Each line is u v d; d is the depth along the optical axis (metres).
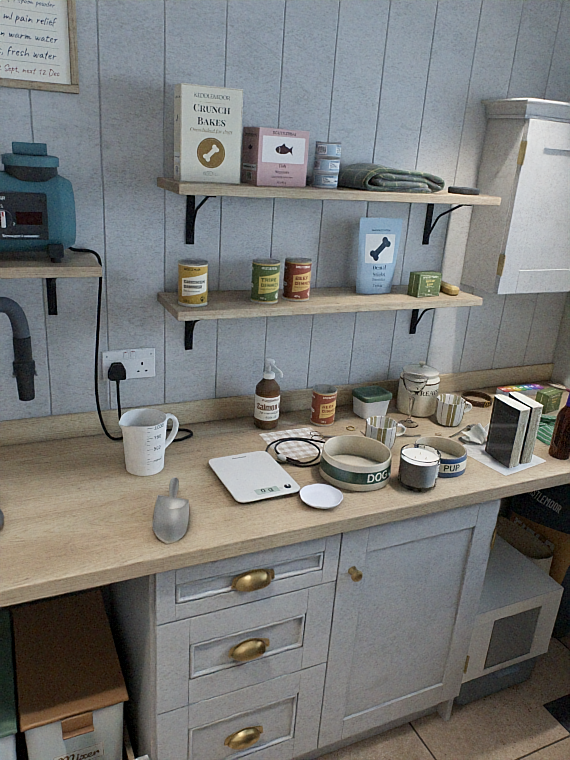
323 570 1.514
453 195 1.743
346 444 1.714
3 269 1.299
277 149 1.544
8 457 1.601
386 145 1.834
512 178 1.875
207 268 1.571
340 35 1.666
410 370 2.014
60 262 1.387
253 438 1.801
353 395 2.000
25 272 1.318
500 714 2.047
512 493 1.668
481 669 2.010
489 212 1.973
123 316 1.682
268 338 1.892
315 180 1.636
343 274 1.925
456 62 1.836
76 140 1.488
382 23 1.703
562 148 1.883
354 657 1.688
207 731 1.550
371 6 1.674
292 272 1.683
